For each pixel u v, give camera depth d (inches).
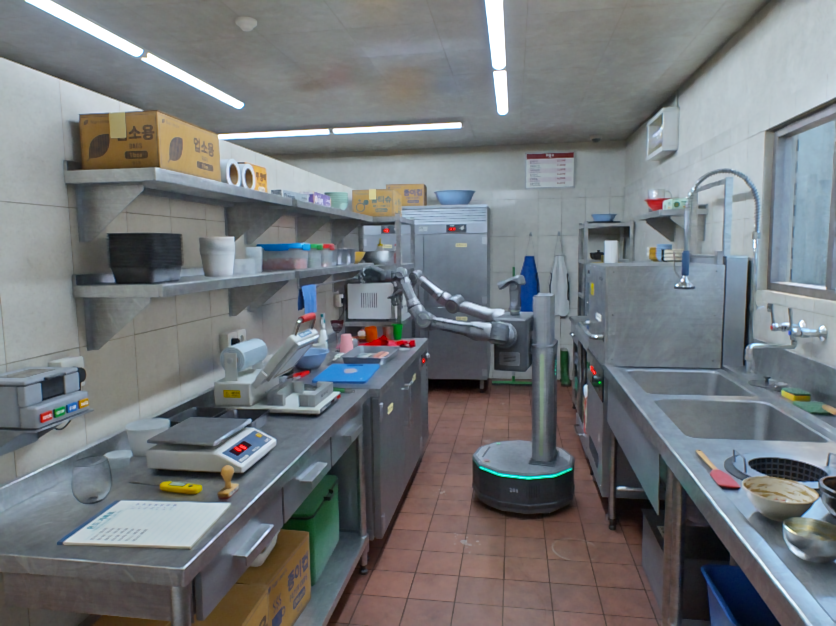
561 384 246.14
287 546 80.76
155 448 65.60
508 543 115.37
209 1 102.87
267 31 117.25
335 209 125.84
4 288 56.99
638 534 118.22
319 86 156.92
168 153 65.90
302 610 82.90
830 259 89.00
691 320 115.87
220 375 99.01
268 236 118.21
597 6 107.43
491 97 170.93
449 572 105.33
